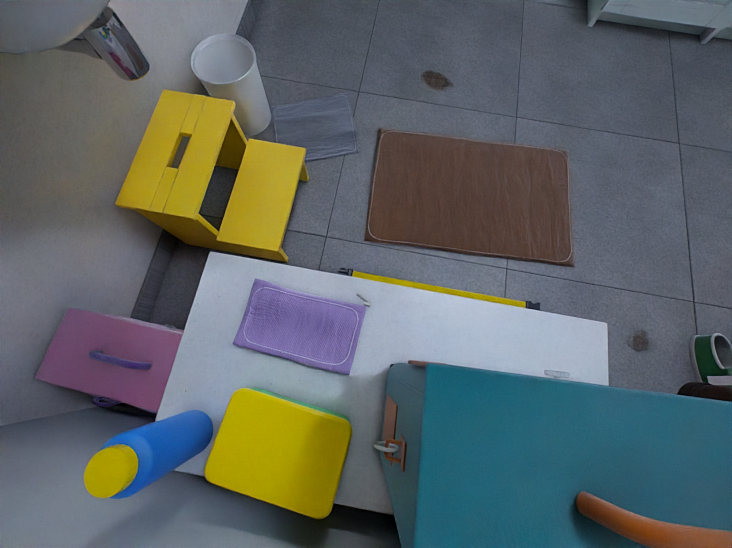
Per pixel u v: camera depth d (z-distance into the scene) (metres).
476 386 0.218
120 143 0.763
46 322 0.662
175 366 0.501
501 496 0.201
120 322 0.667
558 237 1.042
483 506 0.199
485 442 0.209
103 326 0.664
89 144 0.686
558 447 0.209
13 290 0.590
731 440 0.211
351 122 1.154
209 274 0.541
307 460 0.414
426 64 1.231
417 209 1.065
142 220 0.878
